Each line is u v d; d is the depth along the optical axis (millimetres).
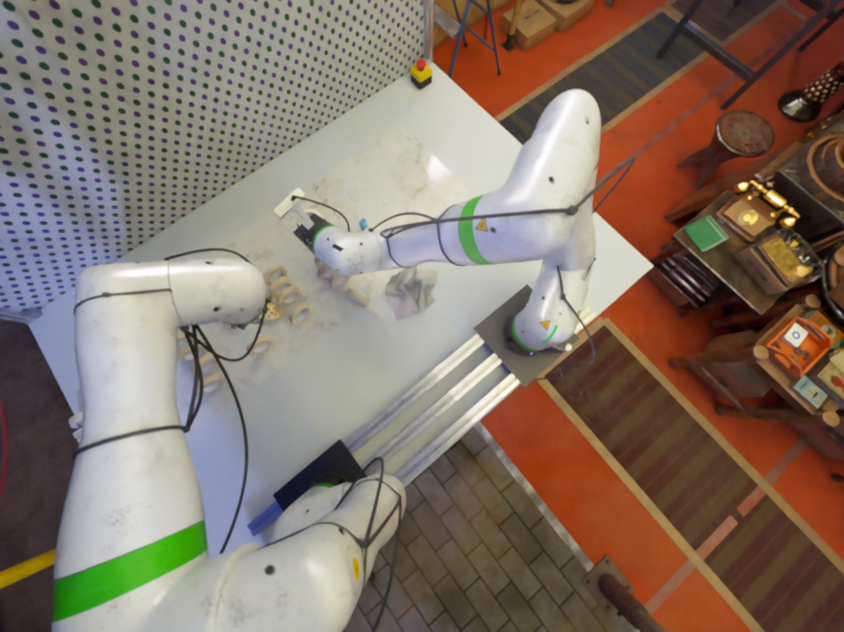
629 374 1679
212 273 449
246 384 1001
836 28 2260
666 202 1932
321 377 1004
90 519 298
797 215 1292
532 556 1479
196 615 274
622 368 1688
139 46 743
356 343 1030
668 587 1442
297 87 1058
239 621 275
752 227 1375
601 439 1602
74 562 284
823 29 2075
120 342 372
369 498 532
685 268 1636
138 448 340
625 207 1927
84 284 389
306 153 1215
